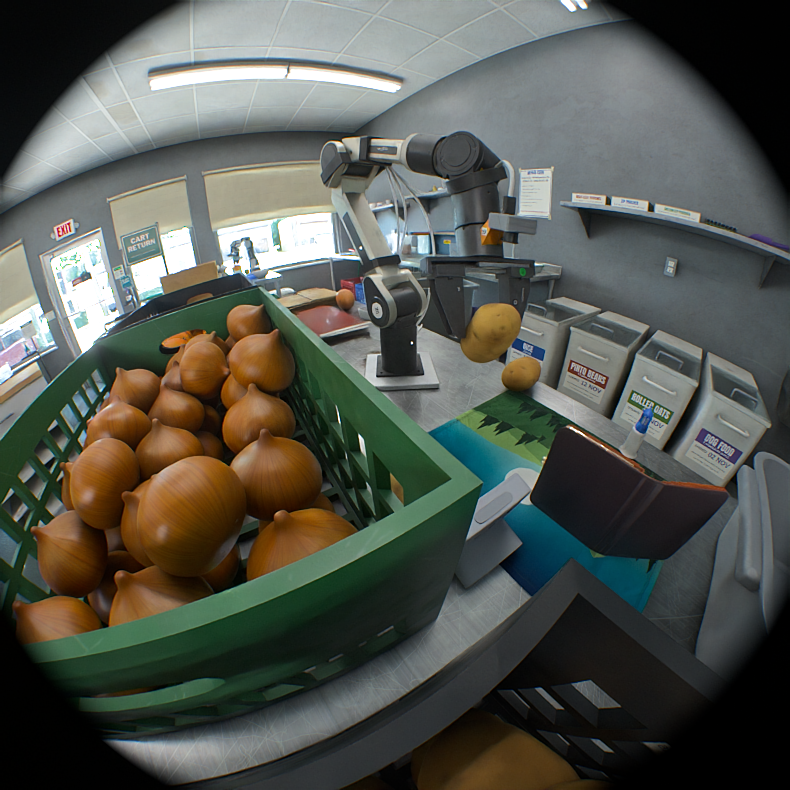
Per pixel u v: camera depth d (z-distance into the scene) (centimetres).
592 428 36.7
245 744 9.1
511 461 32.9
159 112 131.0
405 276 46.0
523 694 8.6
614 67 68.4
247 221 316.1
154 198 228.9
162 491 10.2
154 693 5.6
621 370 111.1
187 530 10.0
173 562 9.6
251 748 8.9
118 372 23.0
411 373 50.4
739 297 77.8
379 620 10.2
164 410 24.0
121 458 14.5
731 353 91.1
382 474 15.5
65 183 140.7
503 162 22.0
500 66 125.5
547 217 171.4
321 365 18.3
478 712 9.5
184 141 211.6
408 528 6.9
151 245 124.7
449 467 8.7
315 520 14.0
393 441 11.5
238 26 69.1
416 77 172.1
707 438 75.2
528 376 41.9
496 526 22.7
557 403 42.7
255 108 193.6
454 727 7.1
